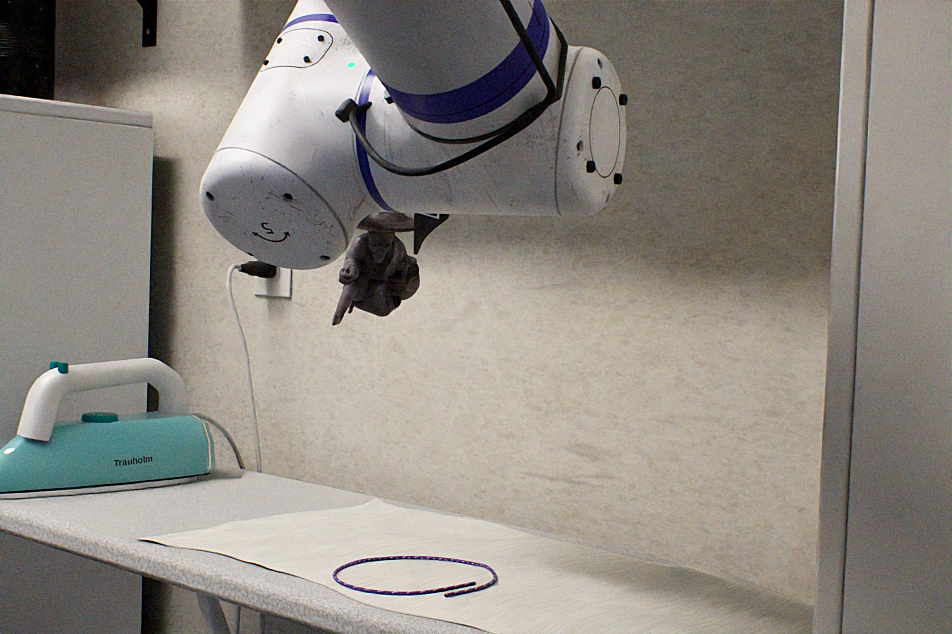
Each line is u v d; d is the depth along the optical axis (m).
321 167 0.783
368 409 1.592
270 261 0.838
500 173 0.742
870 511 0.629
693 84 1.294
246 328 1.737
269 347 1.708
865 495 0.630
